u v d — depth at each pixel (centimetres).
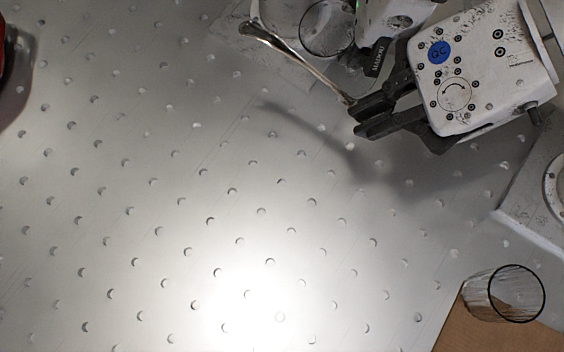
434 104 41.9
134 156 70.2
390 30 45.2
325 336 63.8
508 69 38.5
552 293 65.6
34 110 72.0
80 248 66.6
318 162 70.2
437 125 41.8
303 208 68.4
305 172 69.8
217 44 75.2
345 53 54.3
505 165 71.4
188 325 64.0
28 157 70.0
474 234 67.7
